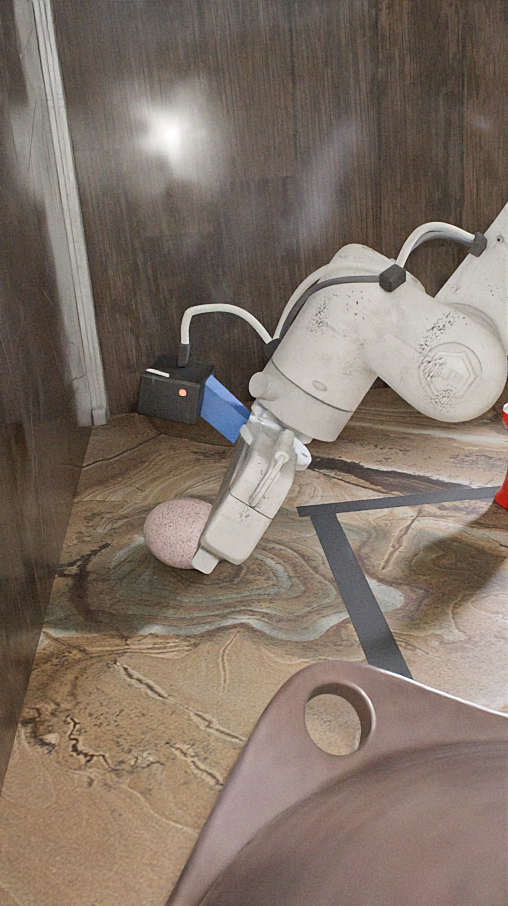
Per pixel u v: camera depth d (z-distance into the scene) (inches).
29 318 27.68
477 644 22.23
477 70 39.94
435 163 41.23
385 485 32.64
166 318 42.46
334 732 19.36
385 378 22.95
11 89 28.77
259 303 42.70
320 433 24.16
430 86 39.97
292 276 42.41
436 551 27.27
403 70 39.59
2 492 21.30
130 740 19.60
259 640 23.14
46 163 35.47
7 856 16.59
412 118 40.39
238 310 25.35
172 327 42.65
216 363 43.55
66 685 21.80
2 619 19.96
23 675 21.53
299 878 9.41
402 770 11.25
